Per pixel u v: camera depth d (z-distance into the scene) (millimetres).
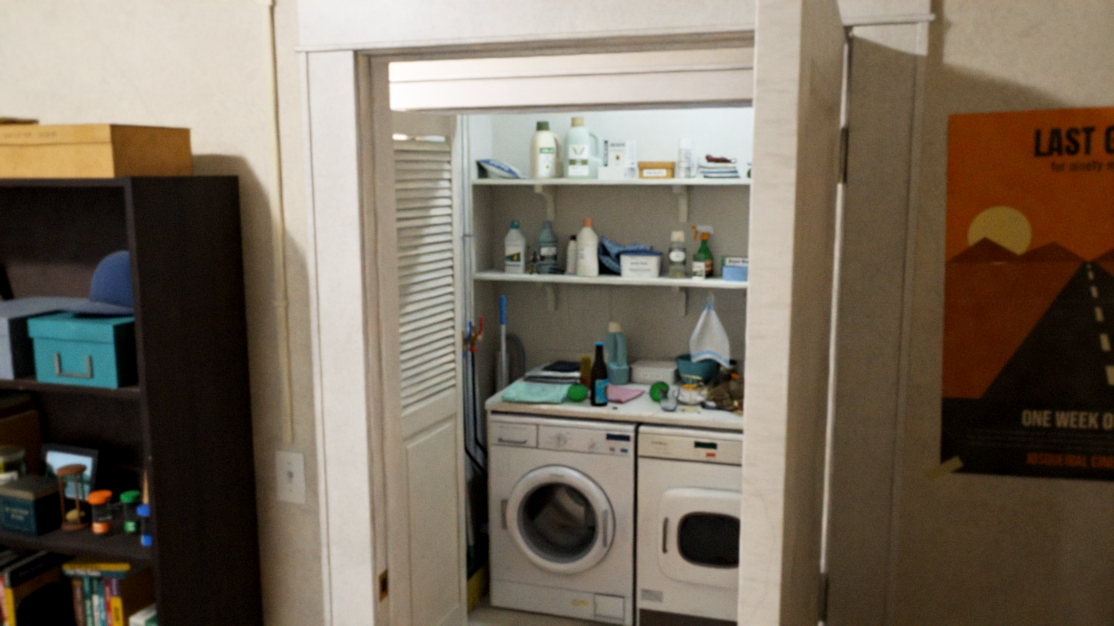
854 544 1617
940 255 1523
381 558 1955
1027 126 1454
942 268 1525
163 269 1656
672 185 4076
